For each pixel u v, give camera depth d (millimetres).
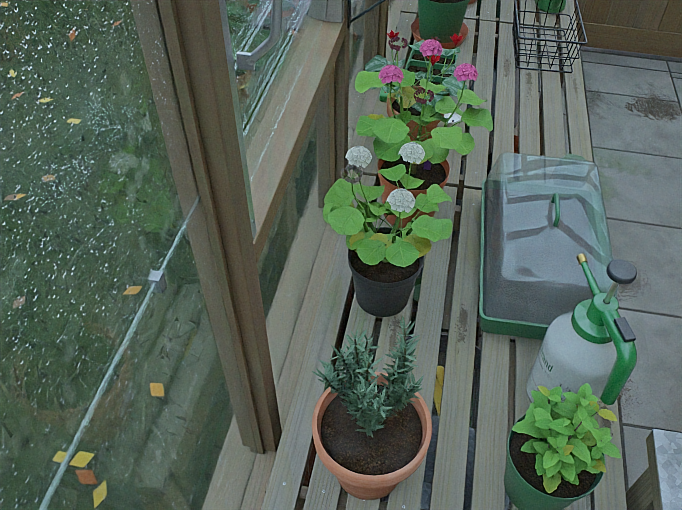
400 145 1103
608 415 783
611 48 3273
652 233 2395
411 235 982
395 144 1108
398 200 888
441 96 1251
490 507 906
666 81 3108
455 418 1002
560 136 1493
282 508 905
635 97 3010
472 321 1129
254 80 3364
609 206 2494
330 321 1129
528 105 1578
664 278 2243
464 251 1243
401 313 1141
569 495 816
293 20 3759
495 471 943
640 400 1915
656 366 1996
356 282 1090
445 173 1234
